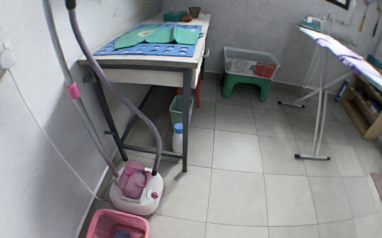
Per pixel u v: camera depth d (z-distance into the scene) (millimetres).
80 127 767
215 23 1682
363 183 988
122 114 1223
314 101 1895
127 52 667
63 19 517
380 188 897
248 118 1609
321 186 1039
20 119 416
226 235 852
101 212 738
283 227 855
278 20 1507
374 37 1185
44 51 473
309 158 1244
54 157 597
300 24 1350
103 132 991
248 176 1148
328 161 1206
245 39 1741
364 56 1408
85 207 819
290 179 1111
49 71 521
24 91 420
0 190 317
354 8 1084
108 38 876
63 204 640
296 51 1687
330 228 785
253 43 1753
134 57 633
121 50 690
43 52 469
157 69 666
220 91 1946
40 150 517
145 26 1036
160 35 840
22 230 375
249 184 1100
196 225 901
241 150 1322
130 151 1293
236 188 1081
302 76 1878
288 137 1427
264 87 1694
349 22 1230
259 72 1550
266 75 1558
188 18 1130
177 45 726
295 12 1394
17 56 361
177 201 1014
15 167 394
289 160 1239
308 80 1891
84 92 765
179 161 1241
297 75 1887
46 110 537
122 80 770
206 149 1328
